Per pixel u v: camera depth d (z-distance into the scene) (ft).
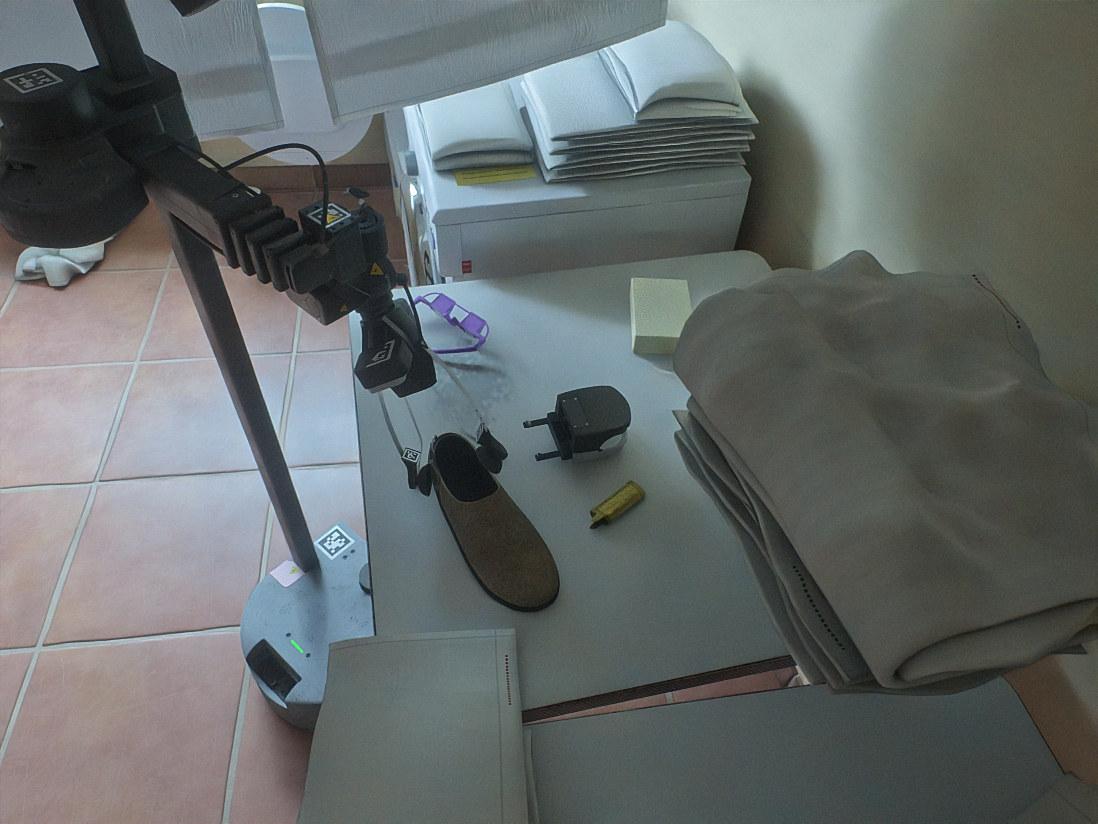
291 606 4.949
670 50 4.150
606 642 2.813
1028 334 2.432
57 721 4.951
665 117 4.024
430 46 3.766
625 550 3.078
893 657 1.734
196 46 3.732
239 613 5.474
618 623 2.865
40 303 7.613
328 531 5.335
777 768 2.540
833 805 2.472
